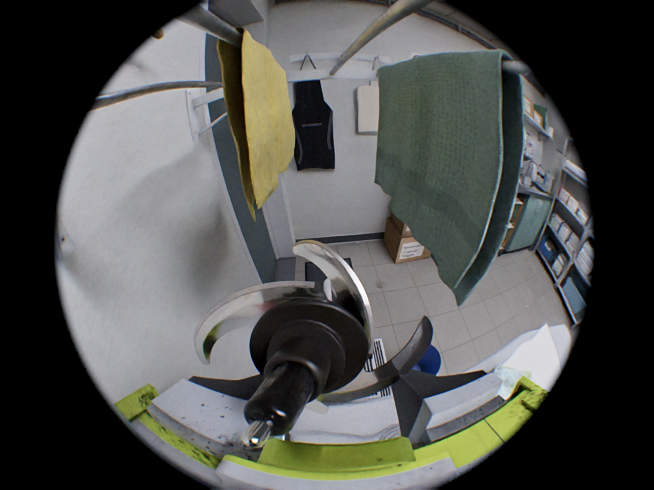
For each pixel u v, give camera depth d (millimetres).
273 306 78
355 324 78
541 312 928
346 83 1071
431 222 202
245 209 1151
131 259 169
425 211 204
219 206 460
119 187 139
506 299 1225
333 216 1798
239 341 478
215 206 439
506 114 73
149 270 206
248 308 77
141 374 121
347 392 83
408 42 771
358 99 1117
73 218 54
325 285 579
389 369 83
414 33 683
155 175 219
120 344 106
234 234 549
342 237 1953
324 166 1448
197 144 338
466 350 1008
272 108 149
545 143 966
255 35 642
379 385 83
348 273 109
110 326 99
